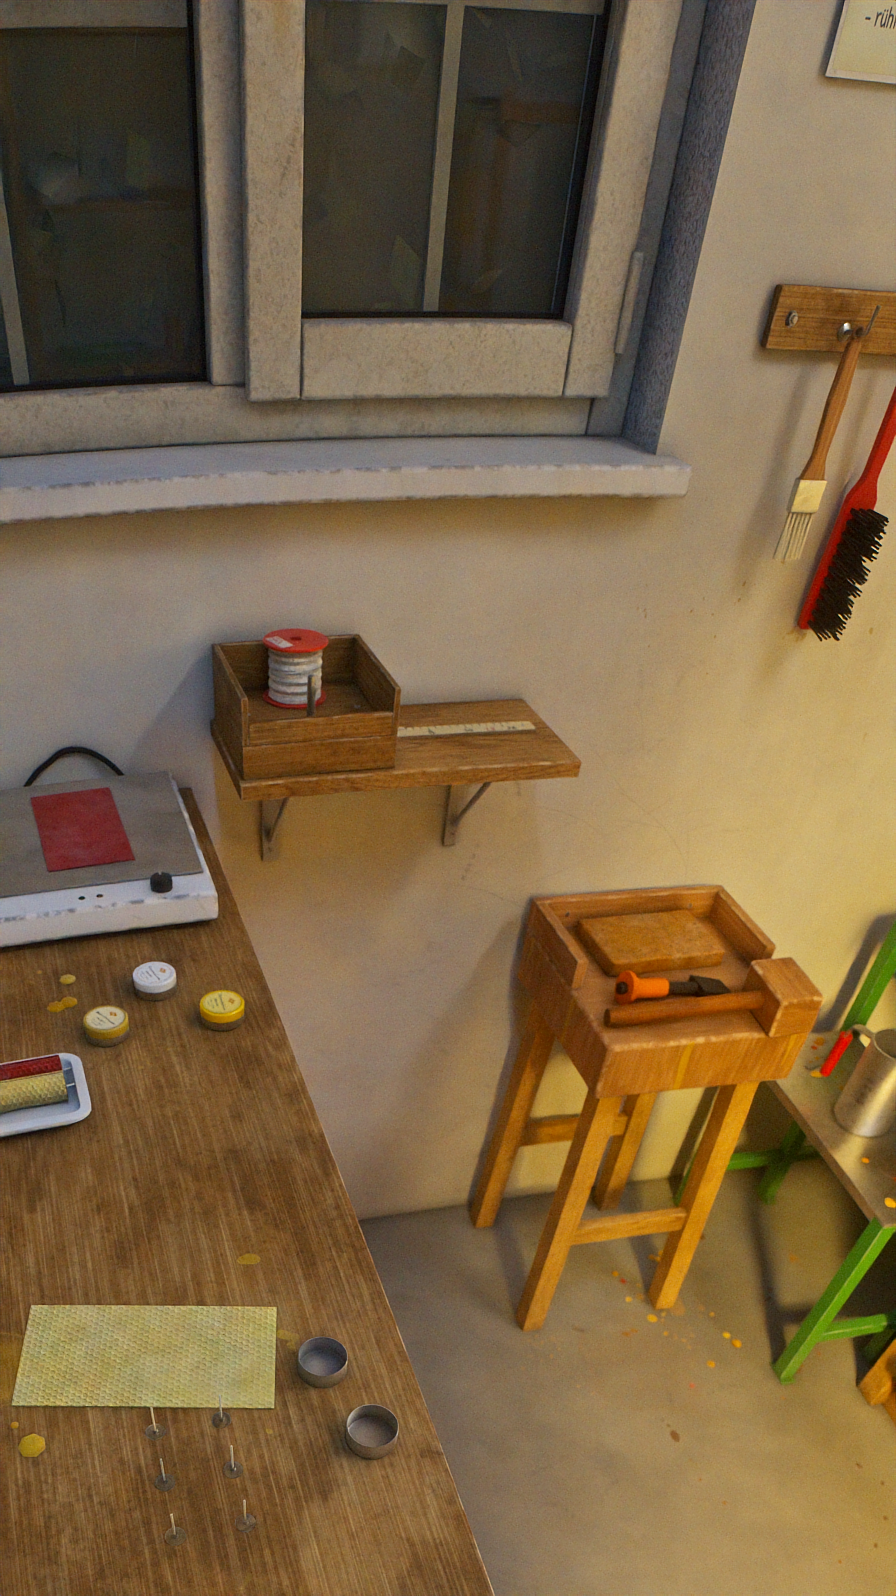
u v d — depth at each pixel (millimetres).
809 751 1350
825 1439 1752
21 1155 862
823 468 1016
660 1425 1763
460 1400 1785
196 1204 830
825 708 1299
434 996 1598
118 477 924
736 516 1081
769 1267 1966
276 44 750
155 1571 657
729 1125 1534
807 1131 1597
